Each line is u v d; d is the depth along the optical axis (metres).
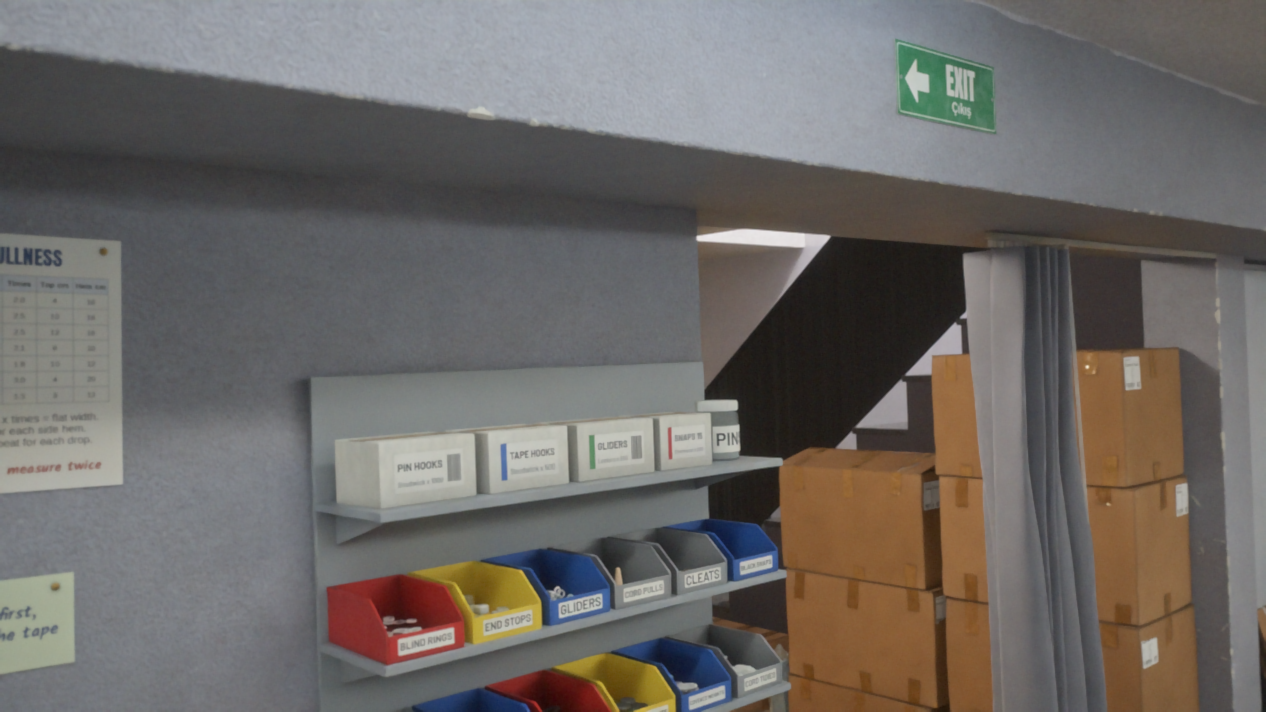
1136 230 2.679
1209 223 2.573
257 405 1.435
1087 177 2.137
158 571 1.345
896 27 1.713
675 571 1.676
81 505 1.288
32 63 0.920
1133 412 3.347
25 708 1.243
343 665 1.475
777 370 5.142
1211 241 3.068
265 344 1.445
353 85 1.080
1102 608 3.382
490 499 1.438
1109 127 2.209
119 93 1.029
